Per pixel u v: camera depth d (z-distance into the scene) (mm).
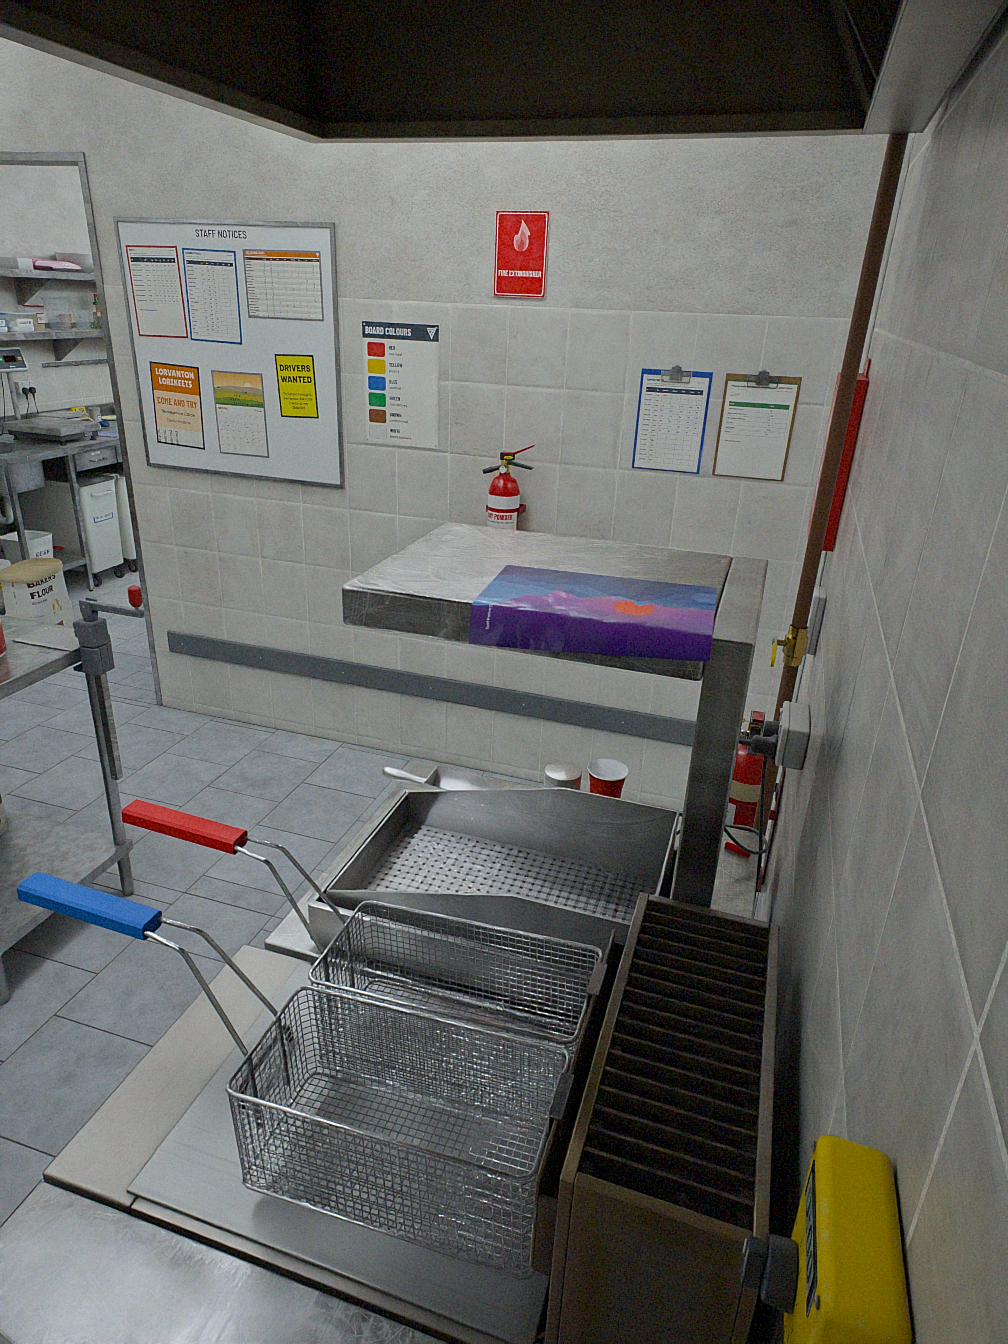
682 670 959
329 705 3737
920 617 653
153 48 1100
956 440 636
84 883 2570
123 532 5735
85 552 5383
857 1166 462
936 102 1022
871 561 1007
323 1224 937
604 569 1160
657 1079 996
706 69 1247
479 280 2870
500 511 3008
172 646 3869
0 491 4900
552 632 981
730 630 960
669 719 3224
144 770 3514
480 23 1316
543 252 2768
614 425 2902
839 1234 429
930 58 844
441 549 1221
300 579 3539
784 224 2538
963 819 447
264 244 3047
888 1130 498
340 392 3165
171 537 3667
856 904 719
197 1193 964
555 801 1473
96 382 6134
